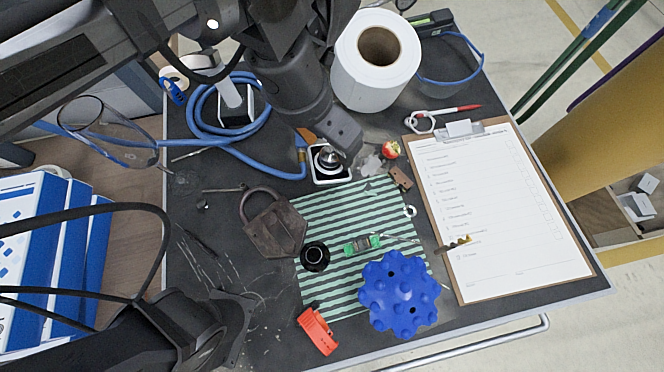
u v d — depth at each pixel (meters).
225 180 0.517
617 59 1.868
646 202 1.256
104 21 0.098
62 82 0.096
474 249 0.449
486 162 0.508
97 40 0.099
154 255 0.588
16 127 0.092
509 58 1.906
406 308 0.304
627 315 1.286
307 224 0.465
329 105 0.274
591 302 1.312
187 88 0.606
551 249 0.445
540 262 0.438
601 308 1.301
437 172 0.504
